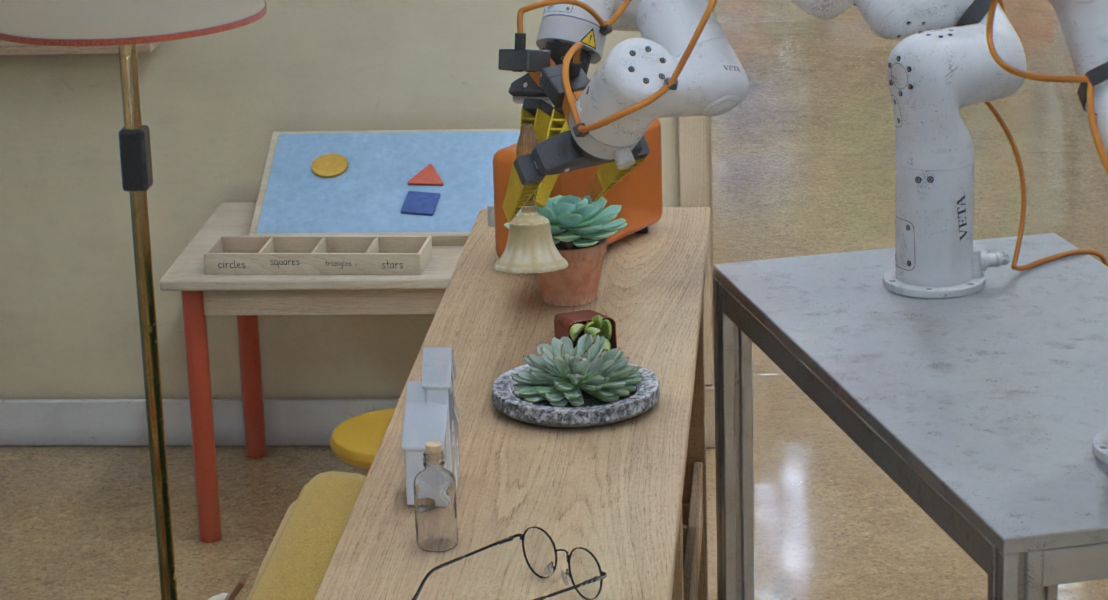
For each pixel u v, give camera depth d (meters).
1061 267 3.366
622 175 2.899
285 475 5.391
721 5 10.143
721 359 3.426
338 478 2.940
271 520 5.155
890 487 5.224
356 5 5.295
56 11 3.177
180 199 5.437
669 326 3.166
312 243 4.990
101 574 4.918
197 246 5.094
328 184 5.193
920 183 3.234
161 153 5.413
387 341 5.489
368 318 5.478
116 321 5.523
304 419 5.537
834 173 7.616
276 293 4.912
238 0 3.258
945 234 3.246
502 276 3.389
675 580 2.969
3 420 5.590
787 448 5.453
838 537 4.984
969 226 3.263
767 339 3.221
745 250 6.875
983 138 7.971
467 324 3.198
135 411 5.561
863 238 6.951
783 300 3.265
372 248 4.915
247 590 4.826
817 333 3.134
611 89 2.661
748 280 3.352
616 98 2.663
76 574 4.922
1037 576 2.527
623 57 2.657
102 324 5.527
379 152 5.260
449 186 5.165
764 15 9.926
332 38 5.317
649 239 3.535
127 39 3.174
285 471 5.413
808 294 3.286
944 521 2.670
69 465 5.485
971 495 2.619
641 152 2.853
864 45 9.343
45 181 5.449
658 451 2.756
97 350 5.544
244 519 5.164
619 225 3.231
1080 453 2.722
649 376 2.910
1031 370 2.980
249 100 5.367
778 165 7.725
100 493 5.323
